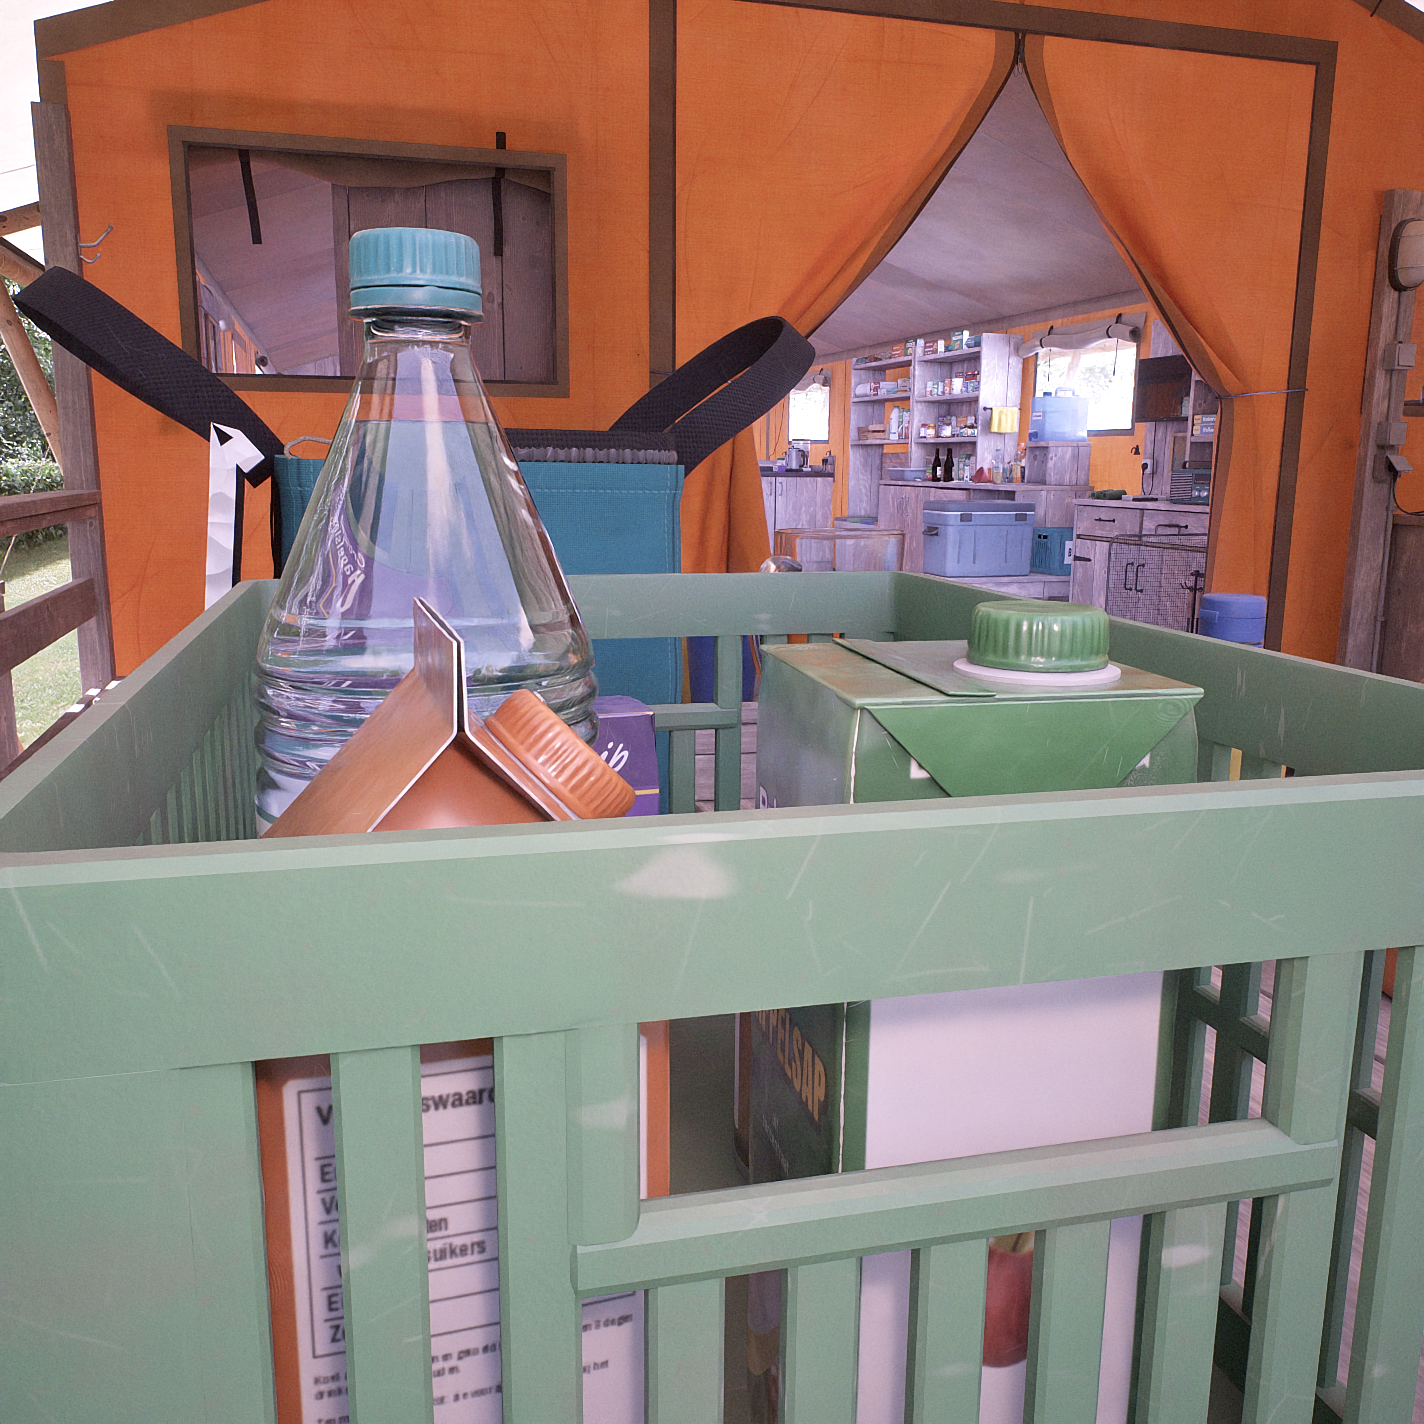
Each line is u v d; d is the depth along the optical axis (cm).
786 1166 26.9
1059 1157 20.6
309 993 16.8
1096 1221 20.8
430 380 330.7
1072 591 709.2
